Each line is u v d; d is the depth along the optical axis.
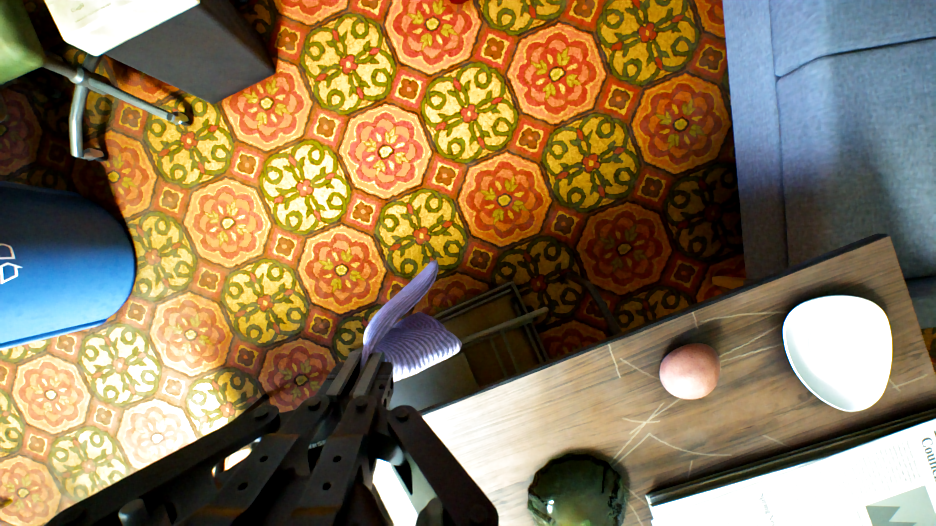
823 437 0.429
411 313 1.195
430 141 1.138
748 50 0.837
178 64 0.938
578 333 1.176
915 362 0.416
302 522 0.077
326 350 1.221
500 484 0.454
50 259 0.964
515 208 1.146
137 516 0.087
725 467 0.438
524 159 1.130
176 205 1.196
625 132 1.109
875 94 0.671
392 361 0.181
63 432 1.296
